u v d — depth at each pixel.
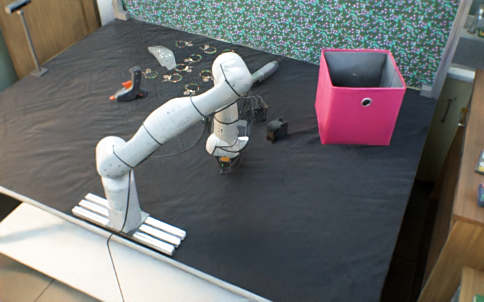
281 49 2.408
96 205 1.647
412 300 2.223
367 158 1.853
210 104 1.268
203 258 1.491
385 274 1.460
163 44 2.485
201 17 2.511
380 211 1.650
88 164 1.799
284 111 2.070
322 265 1.480
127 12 2.674
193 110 1.271
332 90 1.736
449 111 2.467
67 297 2.312
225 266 1.471
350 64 1.969
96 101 2.100
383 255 1.512
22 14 2.054
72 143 1.887
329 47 2.282
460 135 2.394
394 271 2.458
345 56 1.946
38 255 2.222
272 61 2.378
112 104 2.085
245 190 1.713
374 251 1.523
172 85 2.204
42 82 2.203
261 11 2.322
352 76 2.009
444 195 2.266
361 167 1.814
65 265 2.184
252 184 1.736
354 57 1.949
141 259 2.216
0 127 1.953
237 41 2.496
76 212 1.598
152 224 1.564
